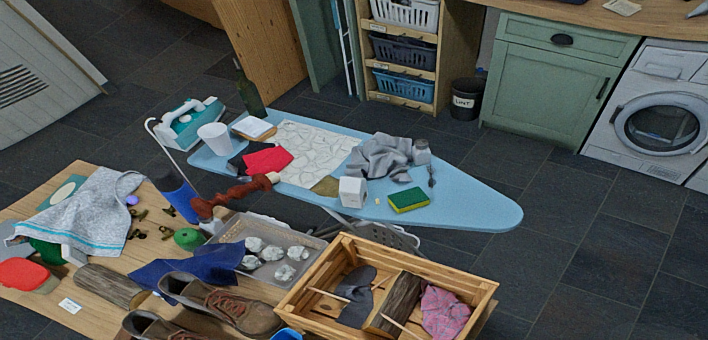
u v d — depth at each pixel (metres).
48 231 1.158
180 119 1.410
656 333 2.060
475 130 2.669
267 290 1.215
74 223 1.208
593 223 2.347
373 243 1.087
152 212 1.343
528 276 2.203
